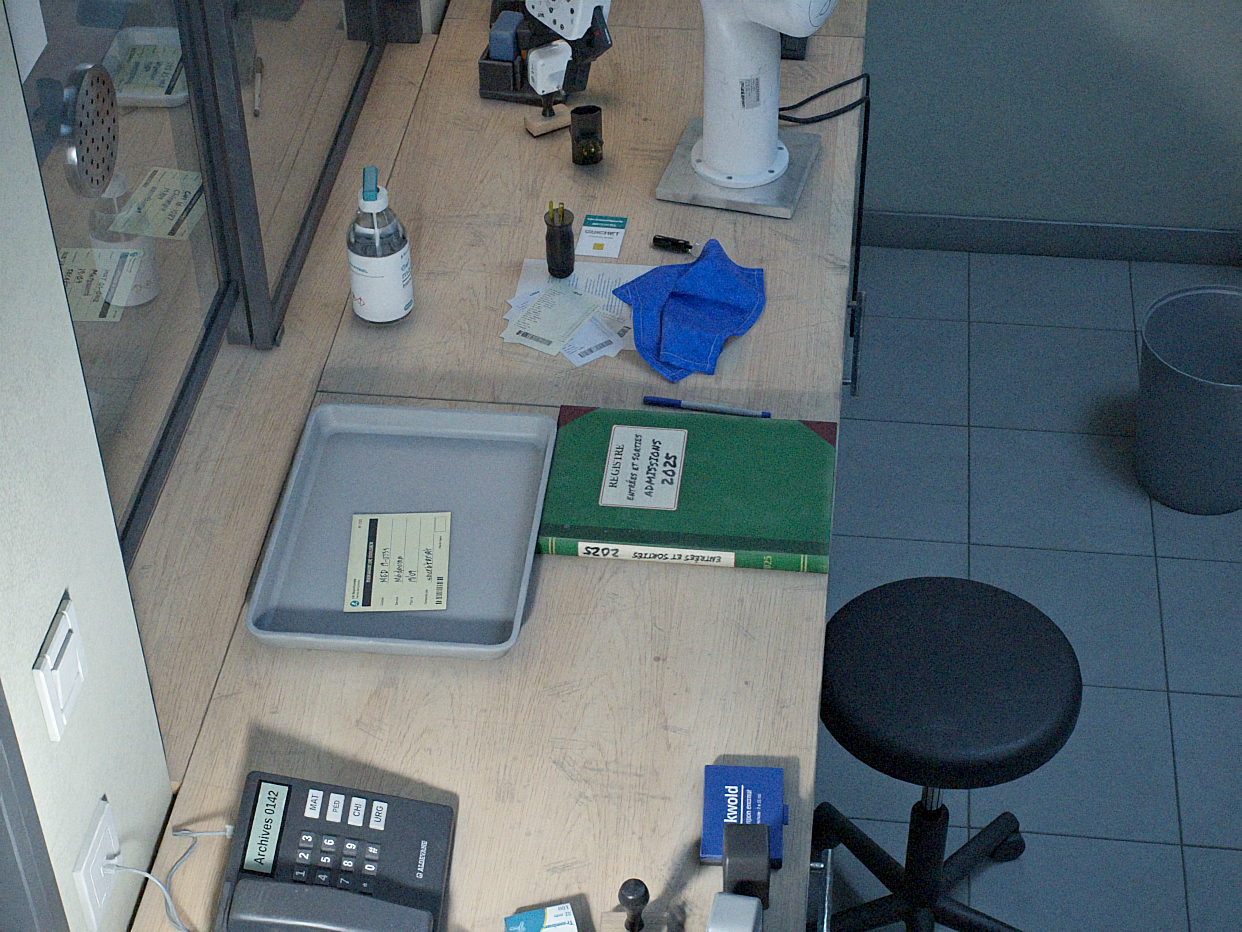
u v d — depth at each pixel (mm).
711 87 2817
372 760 2177
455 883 2063
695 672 2258
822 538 2371
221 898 1966
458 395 2595
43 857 1782
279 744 2195
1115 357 4105
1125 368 4081
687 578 2361
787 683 2245
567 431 2509
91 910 1922
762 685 2244
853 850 3153
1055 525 3769
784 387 2596
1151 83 4083
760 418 2521
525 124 3004
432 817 2092
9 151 1645
